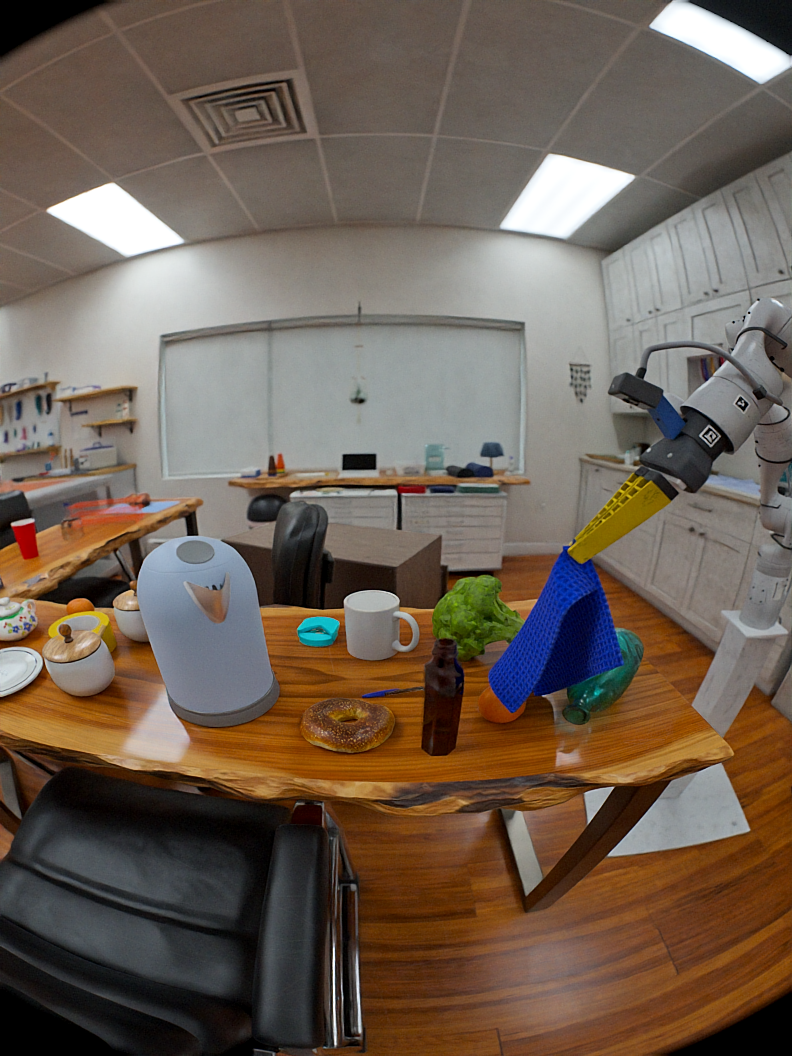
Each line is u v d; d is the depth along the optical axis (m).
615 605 2.298
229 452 3.099
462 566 2.788
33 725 0.340
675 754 0.335
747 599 0.693
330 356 2.917
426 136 1.297
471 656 0.555
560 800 0.331
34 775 0.793
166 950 0.186
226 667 0.412
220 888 0.328
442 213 2.296
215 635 0.398
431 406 3.055
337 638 0.661
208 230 2.283
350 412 3.049
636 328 2.385
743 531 1.419
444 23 0.372
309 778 0.352
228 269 2.574
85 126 0.640
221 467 3.130
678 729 0.376
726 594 1.522
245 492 3.112
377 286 2.685
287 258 2.578
